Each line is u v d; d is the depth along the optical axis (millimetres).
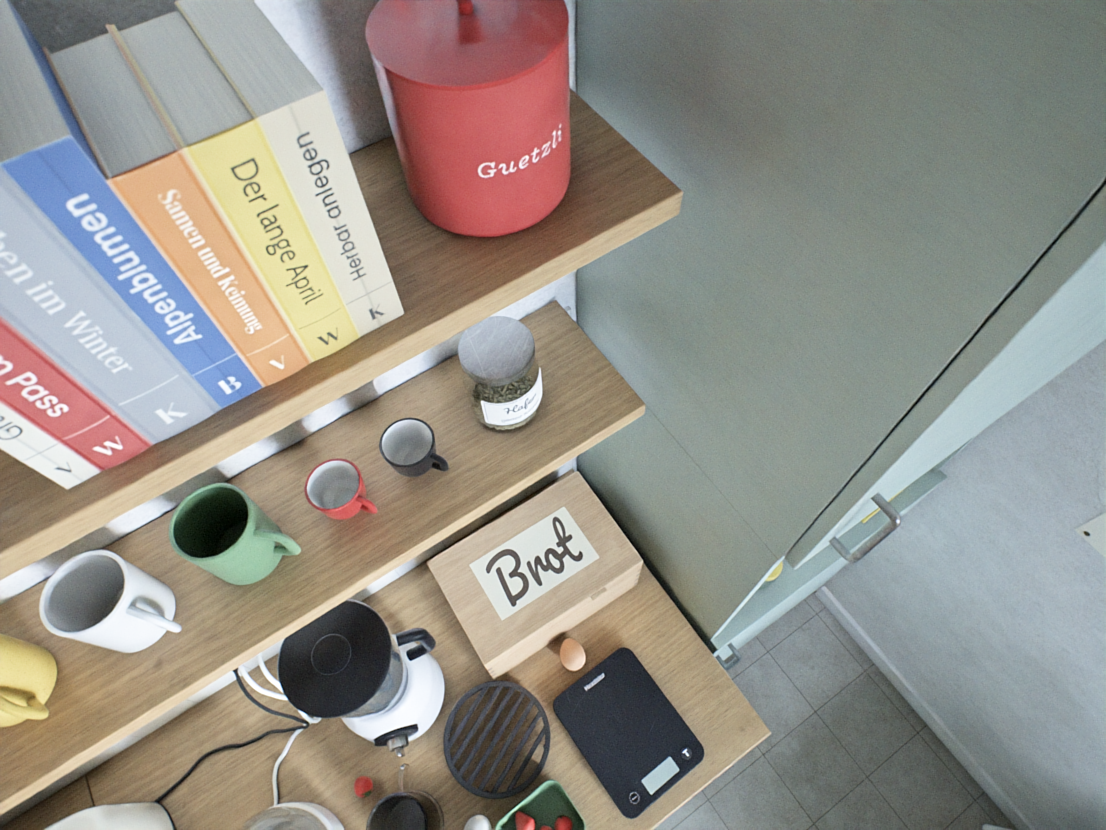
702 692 1200
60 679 707
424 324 491
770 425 681
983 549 1420
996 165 356
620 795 1112
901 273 445
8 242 307
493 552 1180
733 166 532
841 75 408
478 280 509
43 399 376
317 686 877
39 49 353
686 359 763
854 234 462
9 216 300
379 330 490
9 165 287
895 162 406
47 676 692
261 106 335
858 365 525
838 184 452
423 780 1147
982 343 421
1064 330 531
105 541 773
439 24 434
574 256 528
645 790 1114
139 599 672
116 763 1175
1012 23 316
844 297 501
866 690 2023
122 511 450
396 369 844
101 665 712
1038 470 1200
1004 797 1822
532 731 1178
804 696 2020
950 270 412
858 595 1958
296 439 834
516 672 1226
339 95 541
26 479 441
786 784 1911
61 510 430
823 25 401
